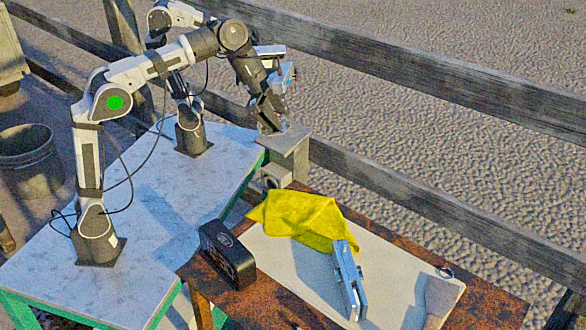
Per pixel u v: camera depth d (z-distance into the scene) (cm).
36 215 207.0
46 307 95.0
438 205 118.6
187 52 83.1
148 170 127.4
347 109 286.0
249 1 129.5
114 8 182.6
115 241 100.3
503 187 225.5
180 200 117.4
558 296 173.7
